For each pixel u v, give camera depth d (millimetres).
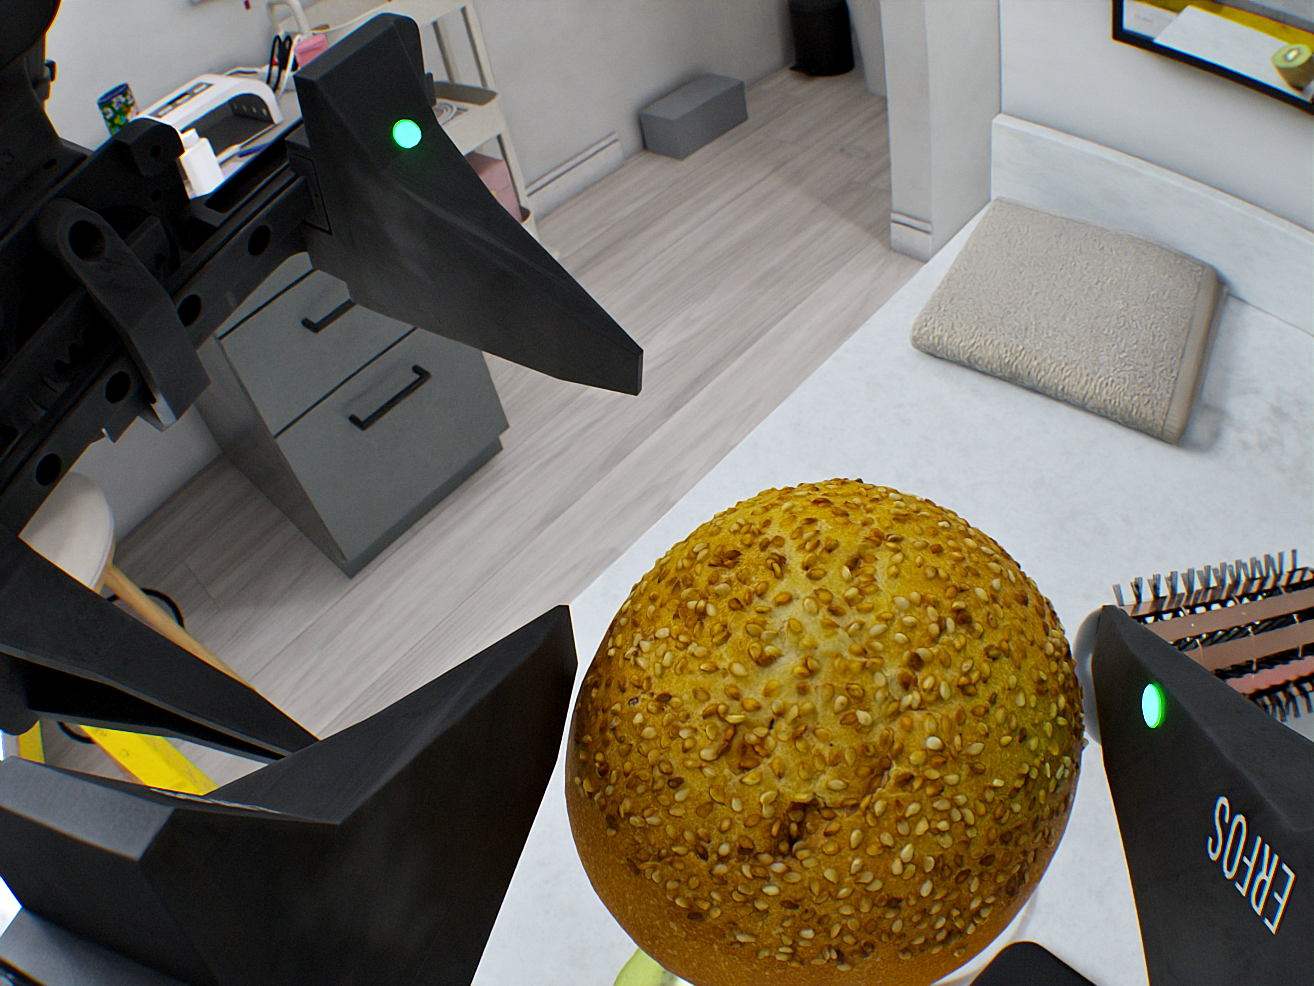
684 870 105
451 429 1551
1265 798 65
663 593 120
